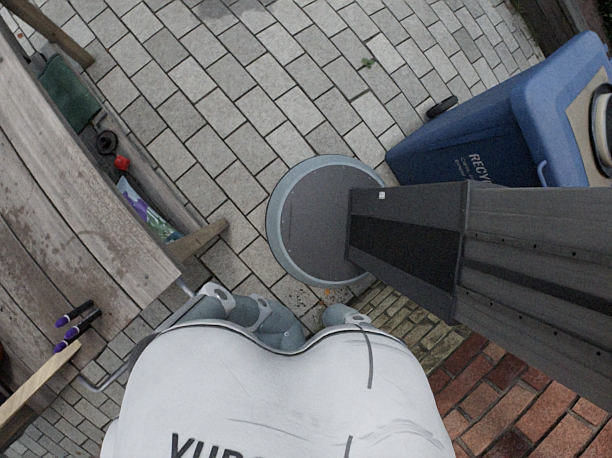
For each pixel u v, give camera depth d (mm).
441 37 1318
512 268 343
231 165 1225
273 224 1064
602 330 201
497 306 360
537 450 370
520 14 1417
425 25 1291
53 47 745
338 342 53
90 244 346
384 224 781
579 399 381
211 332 52
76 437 1241
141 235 361
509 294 345
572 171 475
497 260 374
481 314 398
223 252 1275
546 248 282
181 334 51
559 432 365
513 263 342
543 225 292
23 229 318
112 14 980
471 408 559
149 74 1081
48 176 317
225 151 1211
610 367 184
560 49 474
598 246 216
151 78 1086
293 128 1254
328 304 1412
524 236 324
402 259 670
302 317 1395
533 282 302
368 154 1337
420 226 594
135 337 1245
